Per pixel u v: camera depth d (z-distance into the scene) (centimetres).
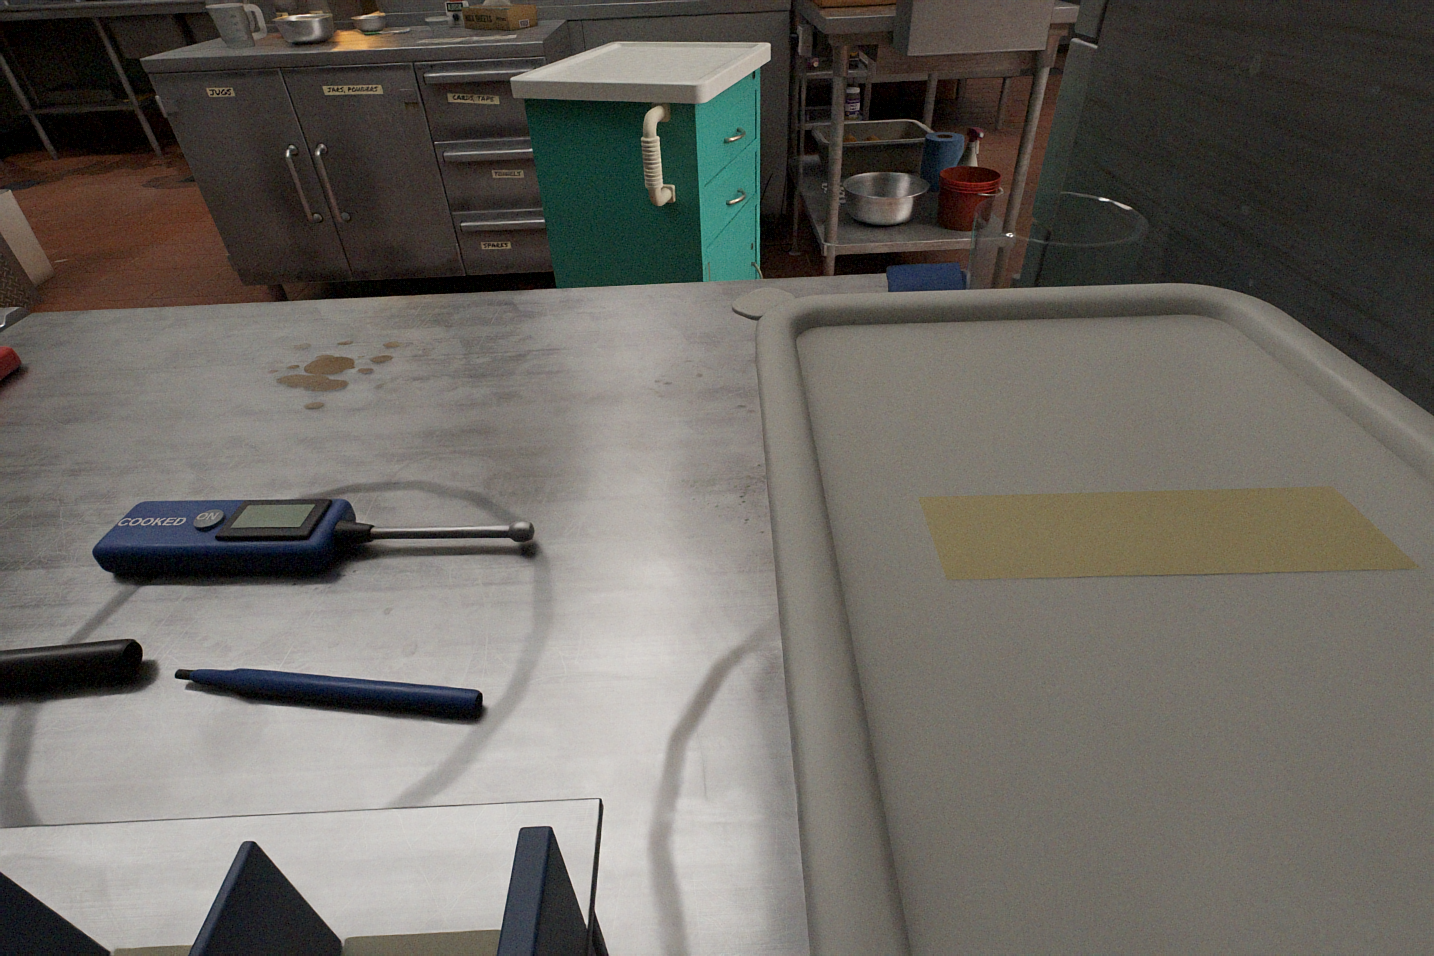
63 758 28.9
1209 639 15.5
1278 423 21.7
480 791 27.2
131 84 486.3
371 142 229.8
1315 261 35.7
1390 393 21.4
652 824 26.0
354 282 294.5
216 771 28.2
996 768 13.3
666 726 29.1
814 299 27.9
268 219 243.1
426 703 29.5
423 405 49.4
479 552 37.6
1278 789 12.8
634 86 139.5
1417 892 11.4
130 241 344.0
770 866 24.7
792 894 24.0
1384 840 12.1
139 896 18.4
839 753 12.9
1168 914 11.3
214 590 36.1
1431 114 29.7
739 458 43.3
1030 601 16.5
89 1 449.9
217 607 35.1
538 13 258.6
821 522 17.8
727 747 28.3
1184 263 45.3
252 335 59.0
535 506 40.4
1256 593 16.4
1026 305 27.3
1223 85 41.2
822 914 10.8
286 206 240.6
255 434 47.3
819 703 13.7
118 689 31.5
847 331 27.3
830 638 14.9
